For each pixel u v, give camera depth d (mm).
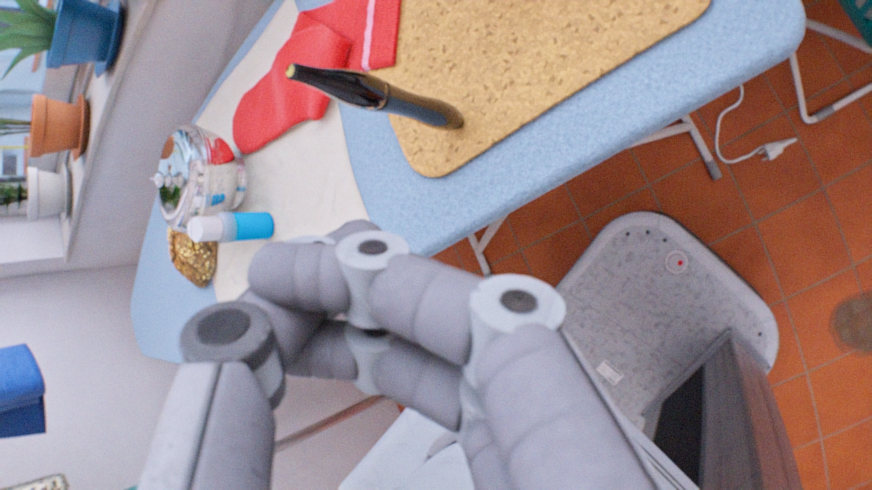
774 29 161
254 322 68
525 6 240
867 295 671
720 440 409
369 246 76
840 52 646
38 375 431
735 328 695
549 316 60
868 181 652
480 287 66
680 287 758
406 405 79
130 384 892
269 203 417
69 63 393
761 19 164
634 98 214
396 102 214
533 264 1199
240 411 54
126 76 468
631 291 818
